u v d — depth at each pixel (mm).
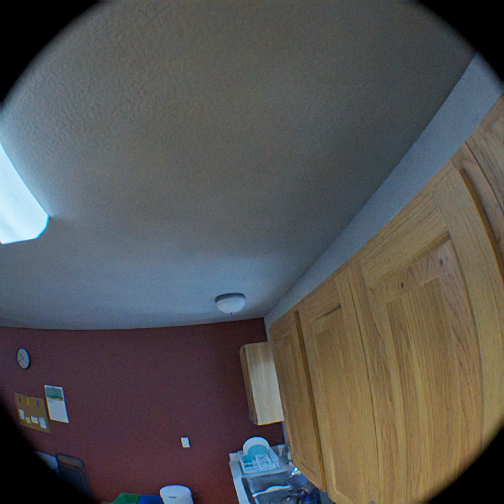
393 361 418
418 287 357
